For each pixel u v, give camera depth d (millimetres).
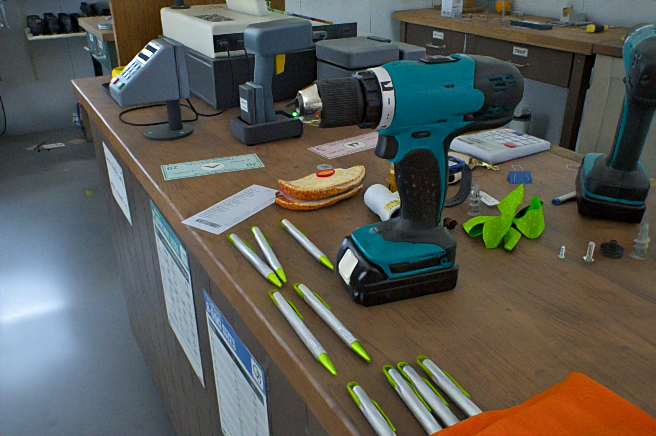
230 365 798
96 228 2737
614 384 464
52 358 1891
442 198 564
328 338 521
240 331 718
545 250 662
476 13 2830
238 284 603
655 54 578
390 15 3010
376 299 561
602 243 660
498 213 751
